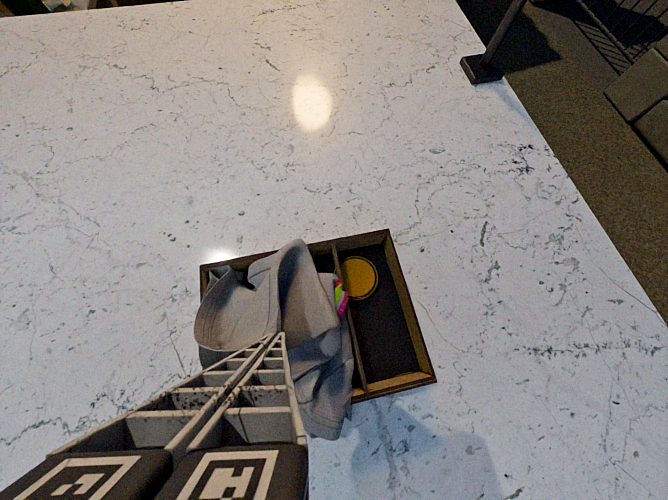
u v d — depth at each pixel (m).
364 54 0.446
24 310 0.284
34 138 0.366
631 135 1.539
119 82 0.409
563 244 0.328
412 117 0.398
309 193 0.345
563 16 1.954
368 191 0.349
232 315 0.262
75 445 0.063
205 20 0.468
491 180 0.360
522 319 0.293
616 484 0.242
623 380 0.273
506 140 0.386
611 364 0.279
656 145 1.470
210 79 0.416
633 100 1.522
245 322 0.233
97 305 0.288
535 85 1.673
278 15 0.479
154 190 0.341
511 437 0.253
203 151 0.366
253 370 0.106
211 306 0.253
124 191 0.340
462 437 0.252
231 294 0.273
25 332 0.276
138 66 0.422
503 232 0.332
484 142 0.383
